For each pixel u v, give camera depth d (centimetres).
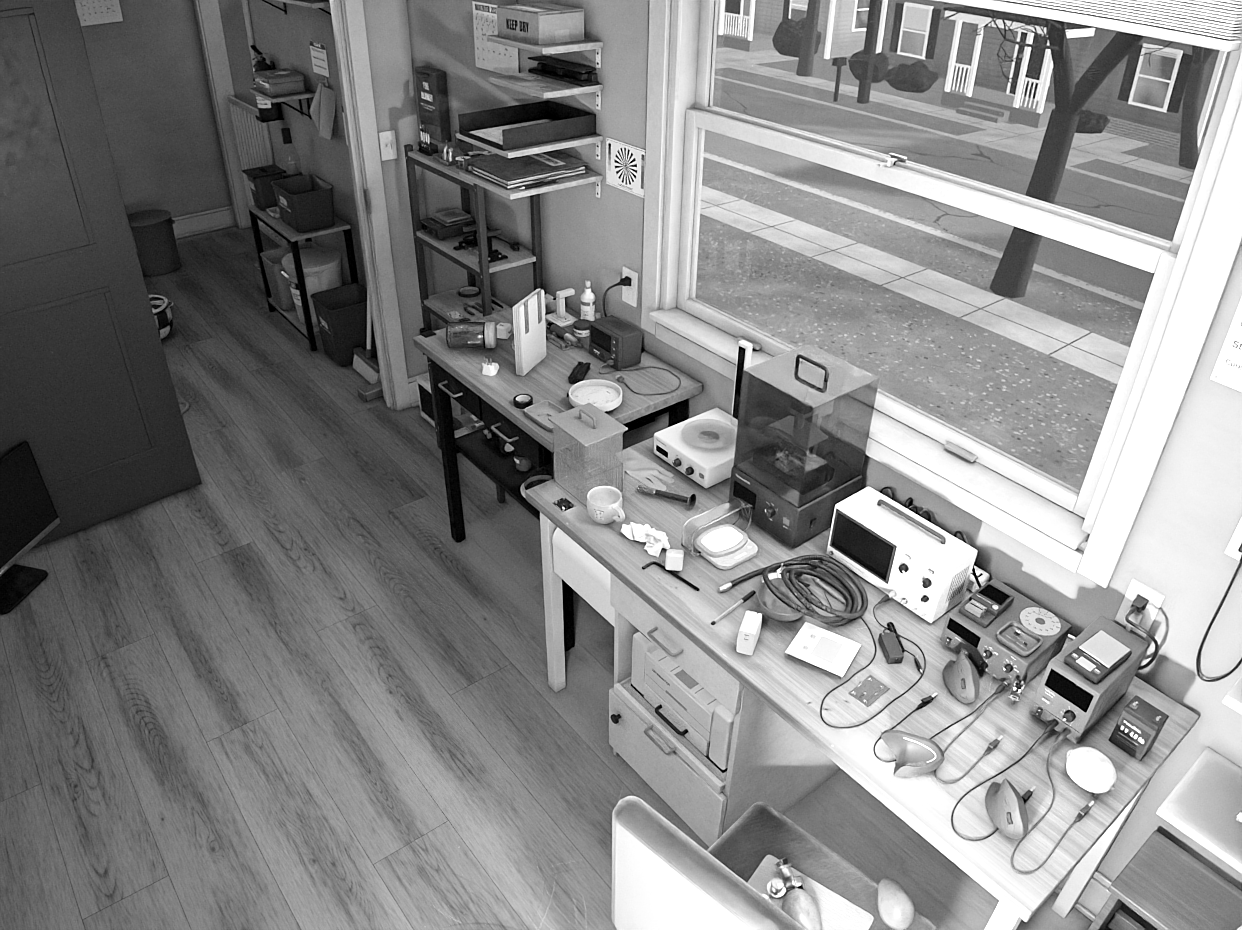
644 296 275.2
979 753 166.7
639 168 258.2
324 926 210.3
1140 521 173.0
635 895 136.5
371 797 242.0
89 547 327.5
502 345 286.0
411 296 393.2
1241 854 154.6
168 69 554.7
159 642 288.0
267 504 352.7
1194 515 163.5
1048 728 167.8
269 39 460.0
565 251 304.3
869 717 174.1
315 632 294.4
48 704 264.0
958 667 178.1
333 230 441.0
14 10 249.7
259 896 216.0
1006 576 204.2
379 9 327.3
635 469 244.6
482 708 269.6
